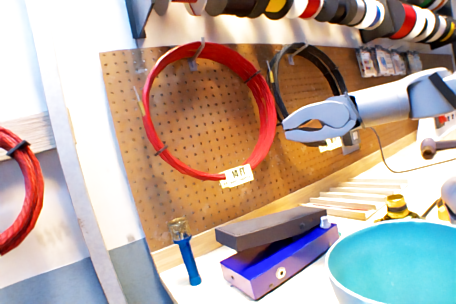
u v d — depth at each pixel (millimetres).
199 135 684
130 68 598
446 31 1427
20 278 473
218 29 753
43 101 517
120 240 588
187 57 661
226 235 450
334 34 1054
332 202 746
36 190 431
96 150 573
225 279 495
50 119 484
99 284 551
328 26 1037
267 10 730
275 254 467
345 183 885
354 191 793
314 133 409
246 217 732
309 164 881
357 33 1160
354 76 1068
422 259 291
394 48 1374
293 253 453
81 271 533
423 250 291
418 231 296
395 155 1175
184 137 661
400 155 1144
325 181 909
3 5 480
